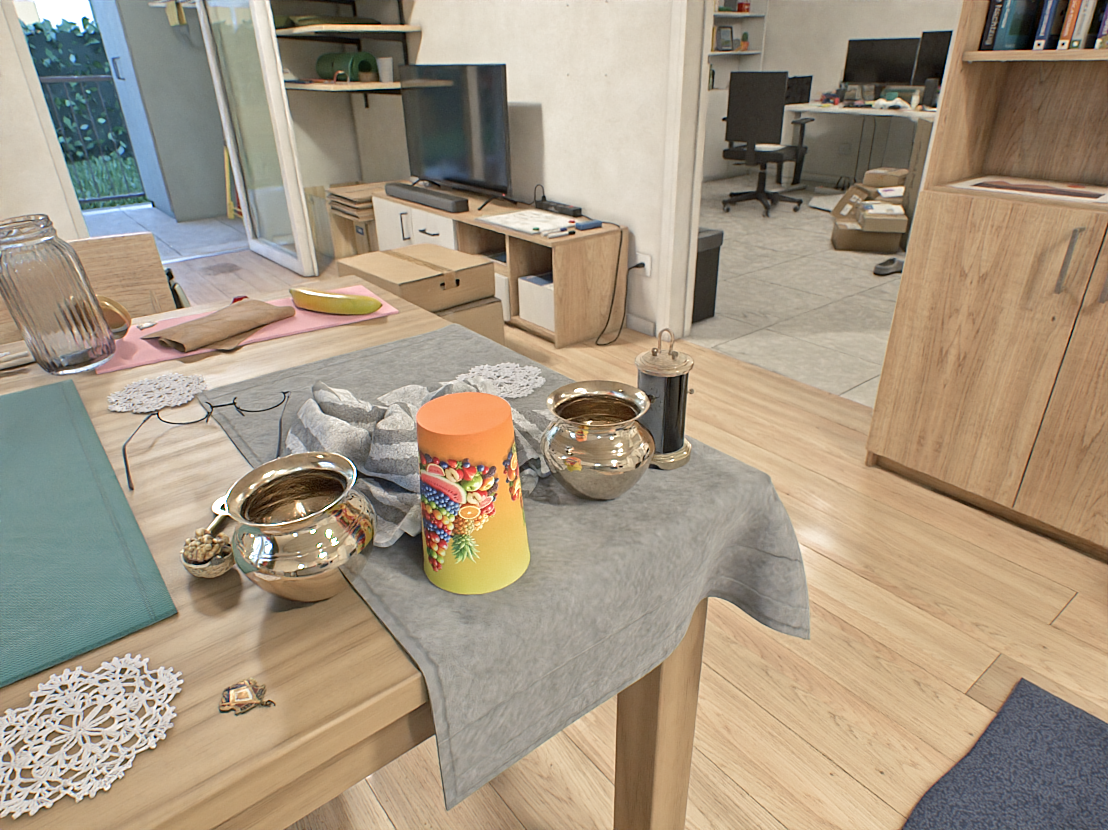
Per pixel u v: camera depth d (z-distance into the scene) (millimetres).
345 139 4721
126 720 410
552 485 625
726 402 2465
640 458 573
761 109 4922
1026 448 1689
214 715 414
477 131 3286
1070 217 1481
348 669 443
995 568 1655
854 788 1167
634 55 2678
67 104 8538
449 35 3573
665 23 2524
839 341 2962
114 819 358
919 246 1742
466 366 870
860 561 1684
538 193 3393
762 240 4577
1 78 3552
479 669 463
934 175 1688
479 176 3386
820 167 6575
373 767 500
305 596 476
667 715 740
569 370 2739
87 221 5534
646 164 2797
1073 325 1539
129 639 470
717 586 674
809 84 5564
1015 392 1670
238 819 439
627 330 3127
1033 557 1687
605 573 523
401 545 552
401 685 433
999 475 1758
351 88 3610
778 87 4794
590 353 2894
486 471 464
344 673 441
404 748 514
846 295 3517
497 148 3204
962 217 1645
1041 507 1702
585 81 2922
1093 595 1566
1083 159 1666
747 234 4735
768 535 637
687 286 2926
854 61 5519
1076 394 1571
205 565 510
